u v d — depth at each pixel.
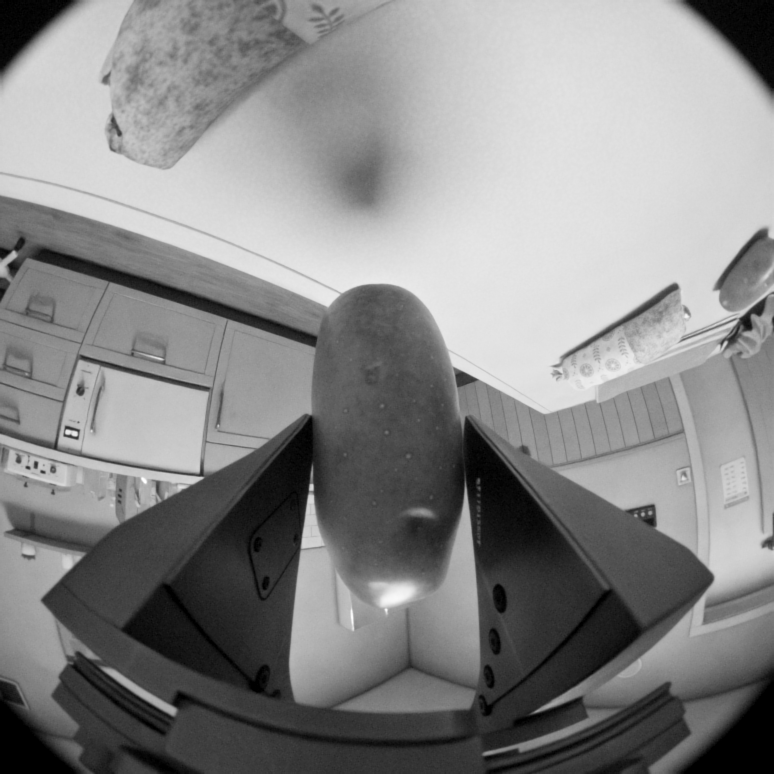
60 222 0.470
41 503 0.584
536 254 0.162
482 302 0.218
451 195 0.125
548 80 0.055
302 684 1.102
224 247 0.148
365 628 1.603
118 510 0.738
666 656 0.451
